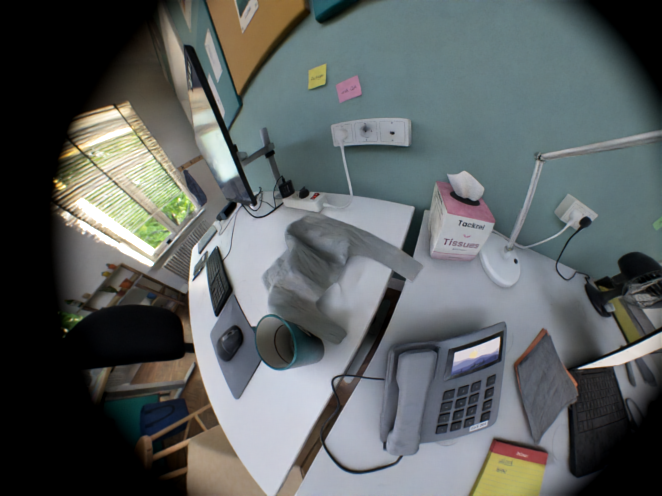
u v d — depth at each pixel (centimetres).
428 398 8.0
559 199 12.1
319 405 9.1
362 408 9.4
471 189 20.5
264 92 18.2
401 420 5.1
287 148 42.3
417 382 8.2
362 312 22.5
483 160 23.0
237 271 27.7
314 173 49.9
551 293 13.6
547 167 10.8
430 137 26.1
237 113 24.1
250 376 9.3
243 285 24.7
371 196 49.5
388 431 5.3
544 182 13.6
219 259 28.7
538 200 17.8
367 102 22.8
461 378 8.7
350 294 24.8
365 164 40.3
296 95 21.3
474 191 20.2
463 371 9.2
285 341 16.0
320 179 51.4
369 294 24.7
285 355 13.1
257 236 37.6
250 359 11.9
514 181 20.6
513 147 14.7
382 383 13.1
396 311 22.2
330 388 12.0
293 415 6.5
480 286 22.6
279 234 36.8
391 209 39.9
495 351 9.3
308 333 15.8
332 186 52.3
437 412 6.3
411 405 6.3
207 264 27.2
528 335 10.8
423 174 35.7
